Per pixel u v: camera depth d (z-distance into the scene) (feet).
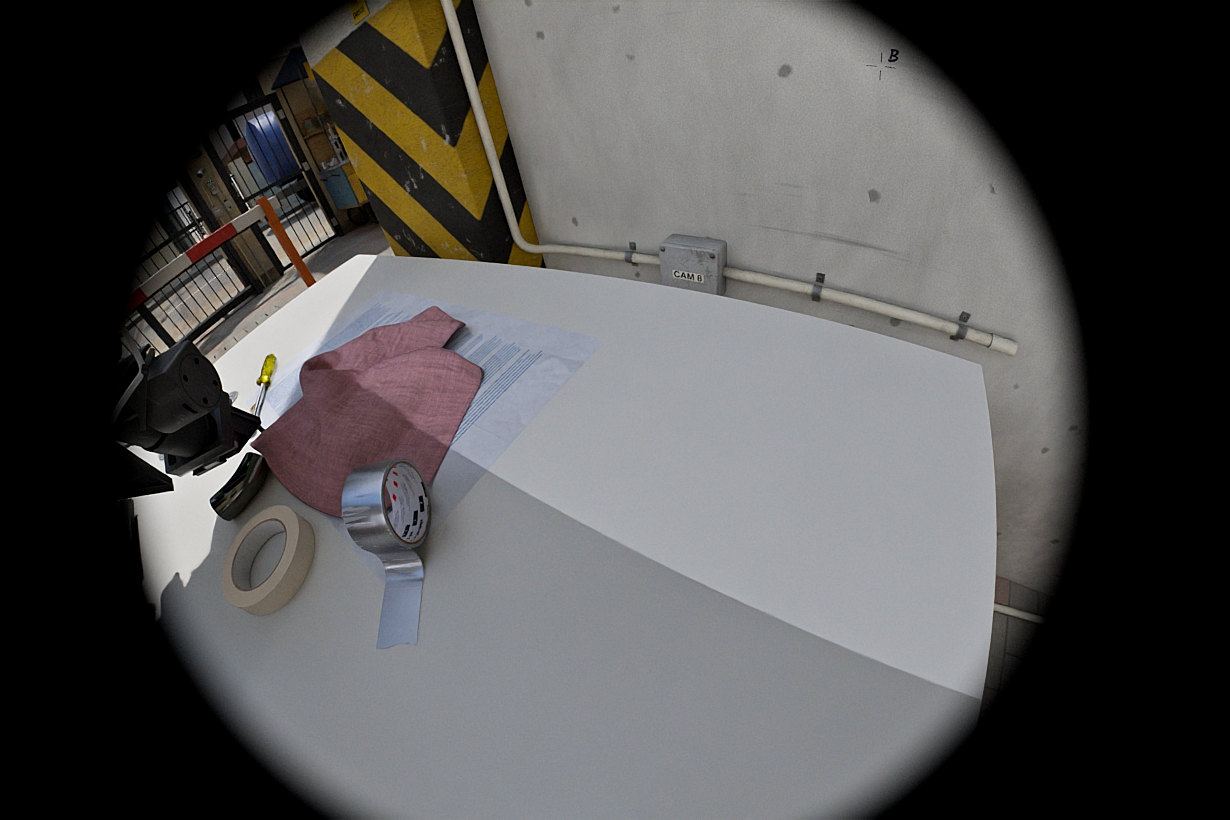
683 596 0.823
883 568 0.759
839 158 1.393
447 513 1.077
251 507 1.221
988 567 0.681
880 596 0.721
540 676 0.750
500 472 1.149
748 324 1.425
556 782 0.596
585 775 0.600
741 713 0.635
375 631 0.857
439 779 0.610
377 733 0.681
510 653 0.792
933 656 0.603
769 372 1.239
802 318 1.402
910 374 1.123
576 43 1.576
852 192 1.465
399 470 1.034
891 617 0.684
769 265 1.990
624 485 1.049
